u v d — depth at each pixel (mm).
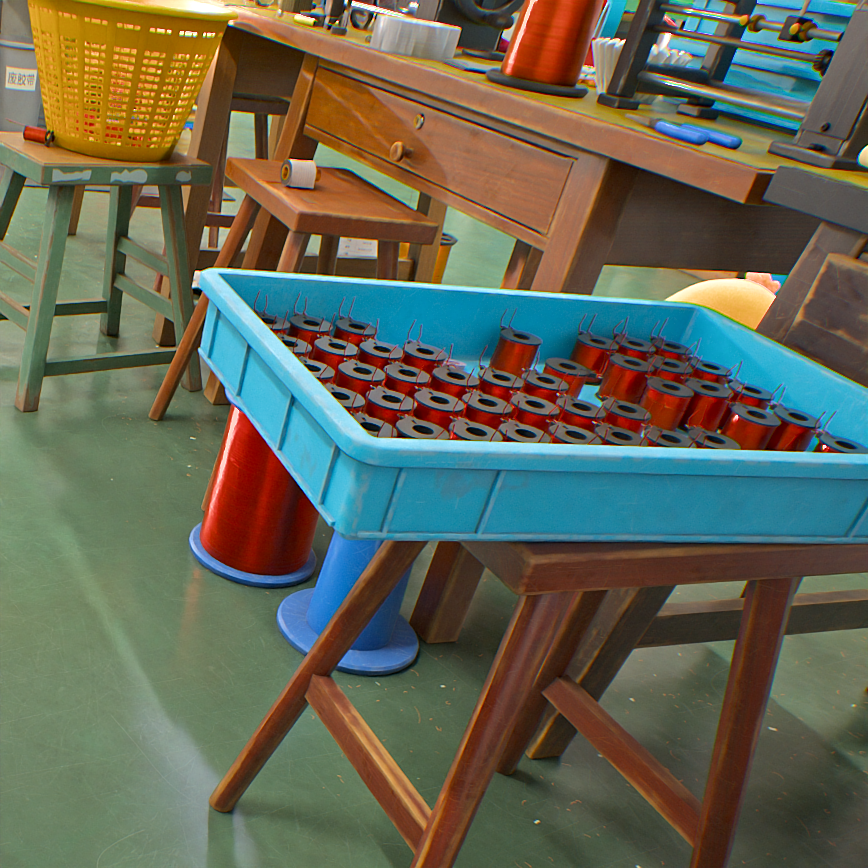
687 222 1357
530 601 816
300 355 890
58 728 1316
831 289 964
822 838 1335
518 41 1407
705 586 1869
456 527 728
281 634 1560
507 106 1367
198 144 2323
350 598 1022
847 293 950
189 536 1771
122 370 2369
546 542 761
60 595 1568
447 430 830
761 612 898
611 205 1292
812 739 1516
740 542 801
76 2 1823
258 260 2080
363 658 1509
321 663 1067
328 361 903
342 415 699
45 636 1476
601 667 1299
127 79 1895
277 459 1559
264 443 1554
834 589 1927
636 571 778
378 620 1500
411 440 678
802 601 1380
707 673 1627
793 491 775
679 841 1294
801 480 770
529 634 820
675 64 1437
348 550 1463
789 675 1654
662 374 986
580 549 759
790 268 1452
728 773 975
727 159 1083
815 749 1496
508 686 836
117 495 1860
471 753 861
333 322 1000
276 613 1606
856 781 1445
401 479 690
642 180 1301
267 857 1179
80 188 3190
